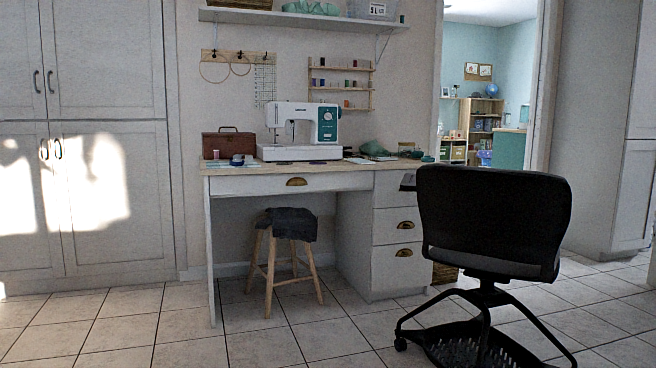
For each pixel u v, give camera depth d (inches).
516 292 86.99
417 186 53.39
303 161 77.67
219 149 79.23
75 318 72.84
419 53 99.71
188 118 85.37
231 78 86.68
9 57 72.49
